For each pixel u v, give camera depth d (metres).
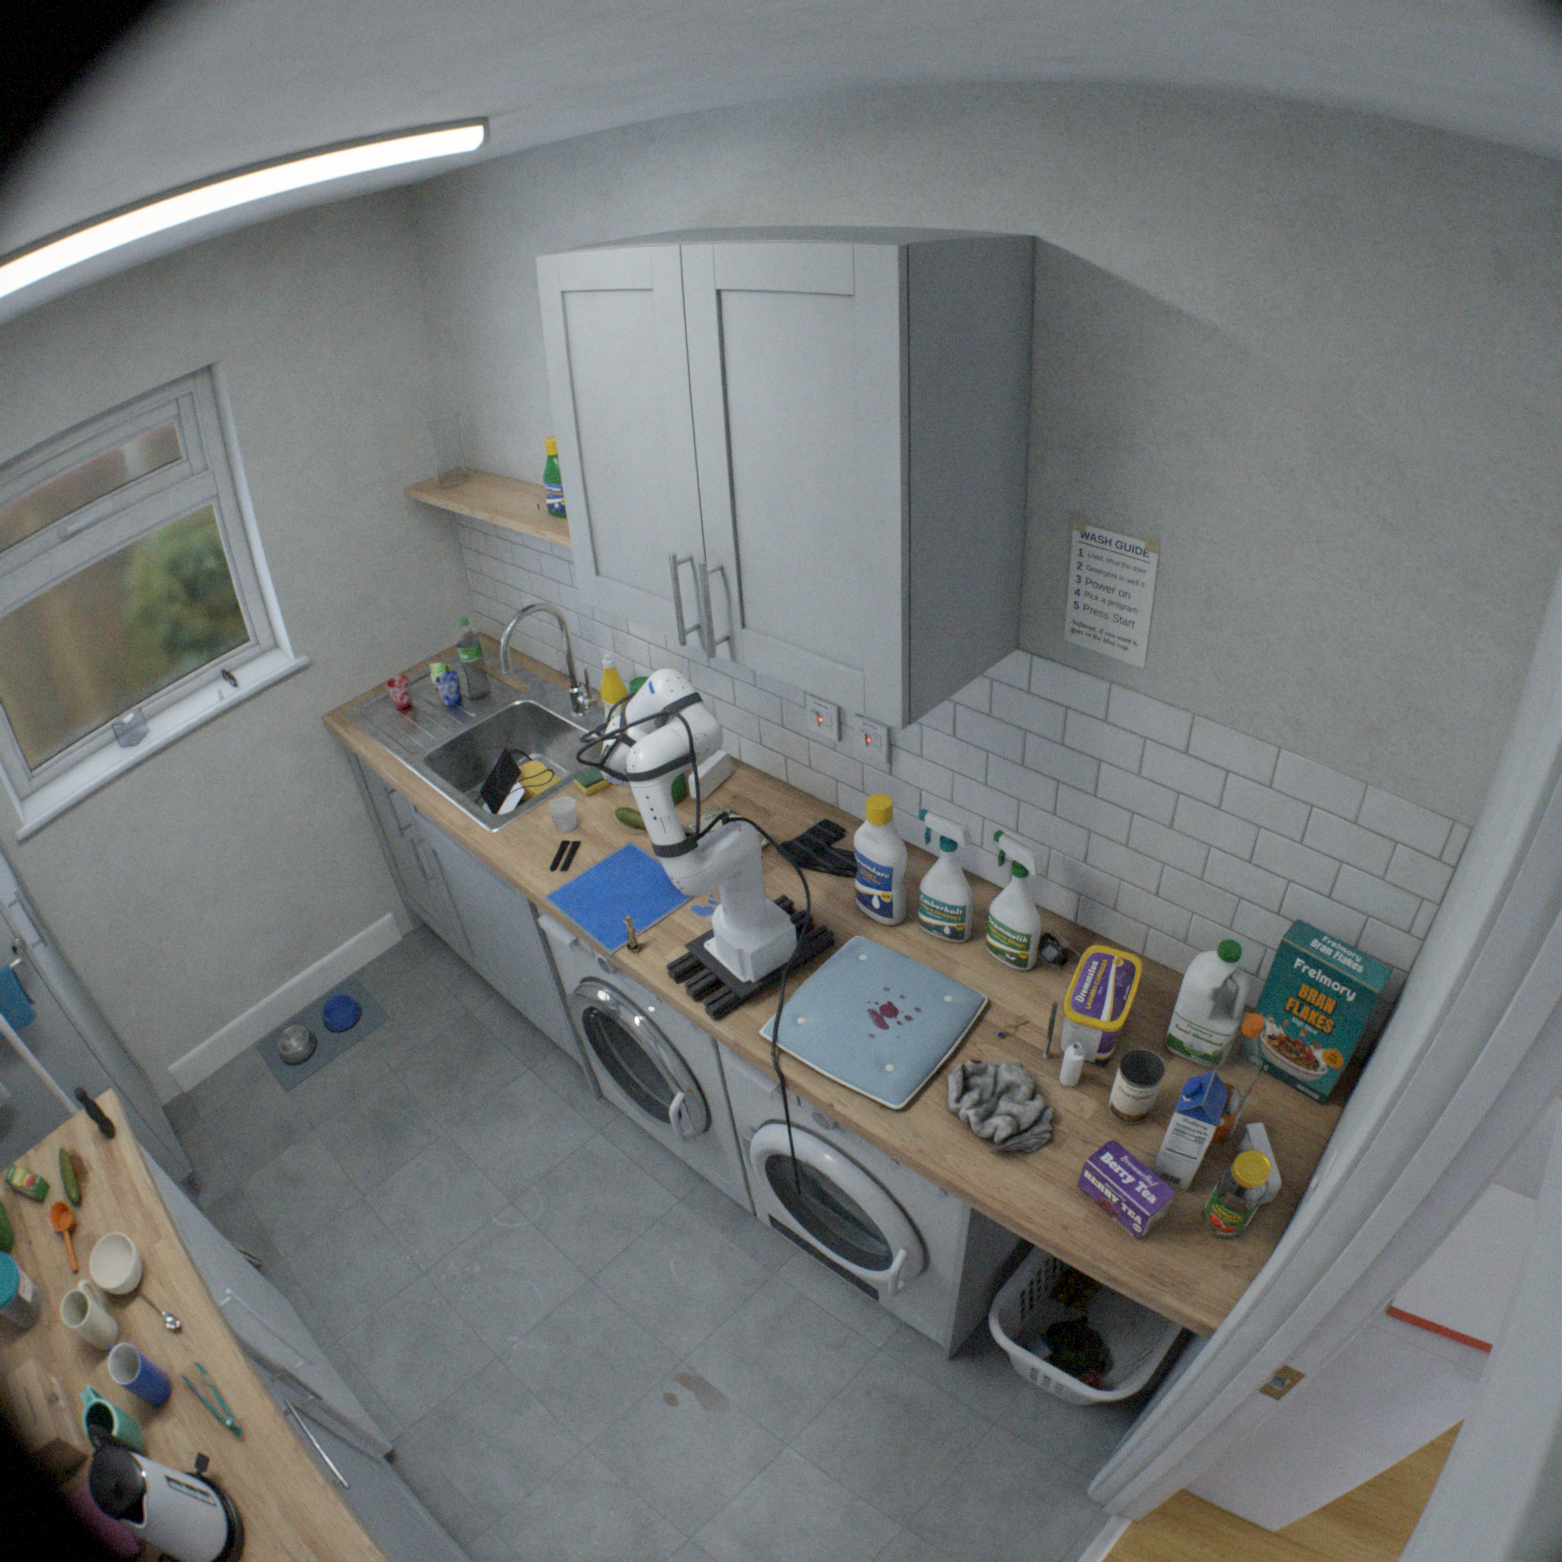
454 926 2.728
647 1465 1.746
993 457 1.361
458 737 2.479
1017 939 1.731
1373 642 1.215
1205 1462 1.254
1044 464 1.431
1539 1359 0.115
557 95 0.949
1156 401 1.256
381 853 2.956
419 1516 1.383
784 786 2.256
